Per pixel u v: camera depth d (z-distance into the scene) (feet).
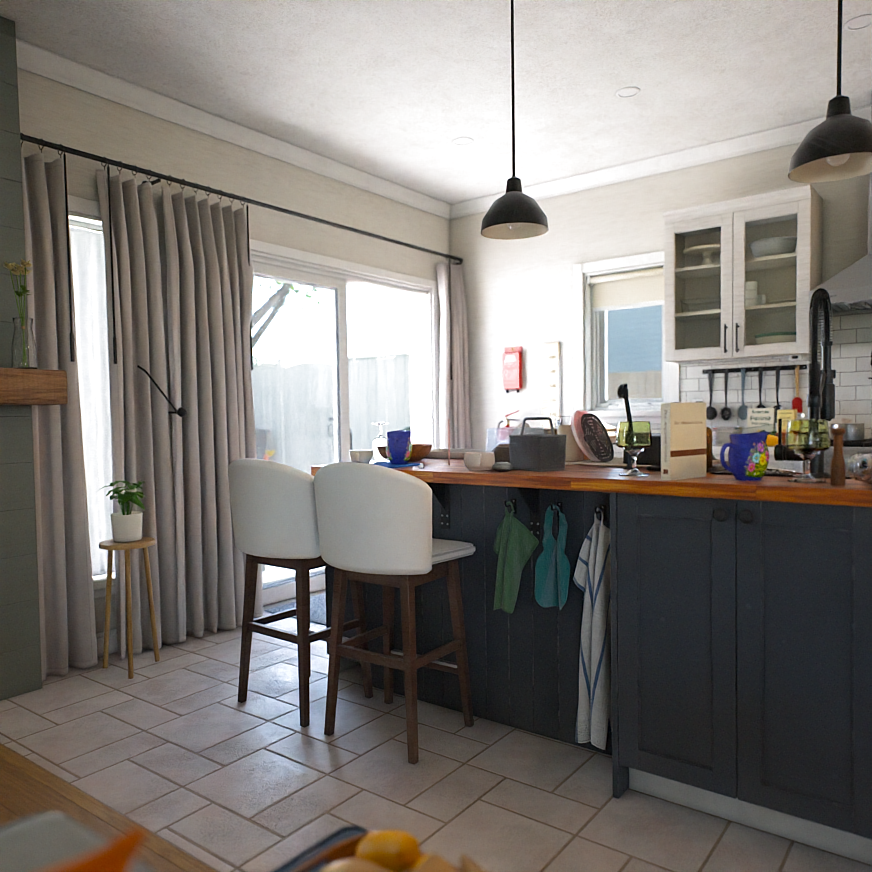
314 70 11.006
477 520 8.600
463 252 18.158
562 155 14.795
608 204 15.811
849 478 6.282
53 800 7.002
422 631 9.185
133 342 11.310
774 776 6.018
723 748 6.231
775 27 10.023
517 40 10.224
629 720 6.735
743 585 6.073
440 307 18.126
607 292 16.074
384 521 7.467
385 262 16.451
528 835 6.276
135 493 10.433
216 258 12.224
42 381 9.286
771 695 6.004
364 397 28.356
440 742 8.070
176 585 11.669
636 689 6.680
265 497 8.463
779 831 6.221
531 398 17.161
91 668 10.683
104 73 10.975
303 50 10.406
